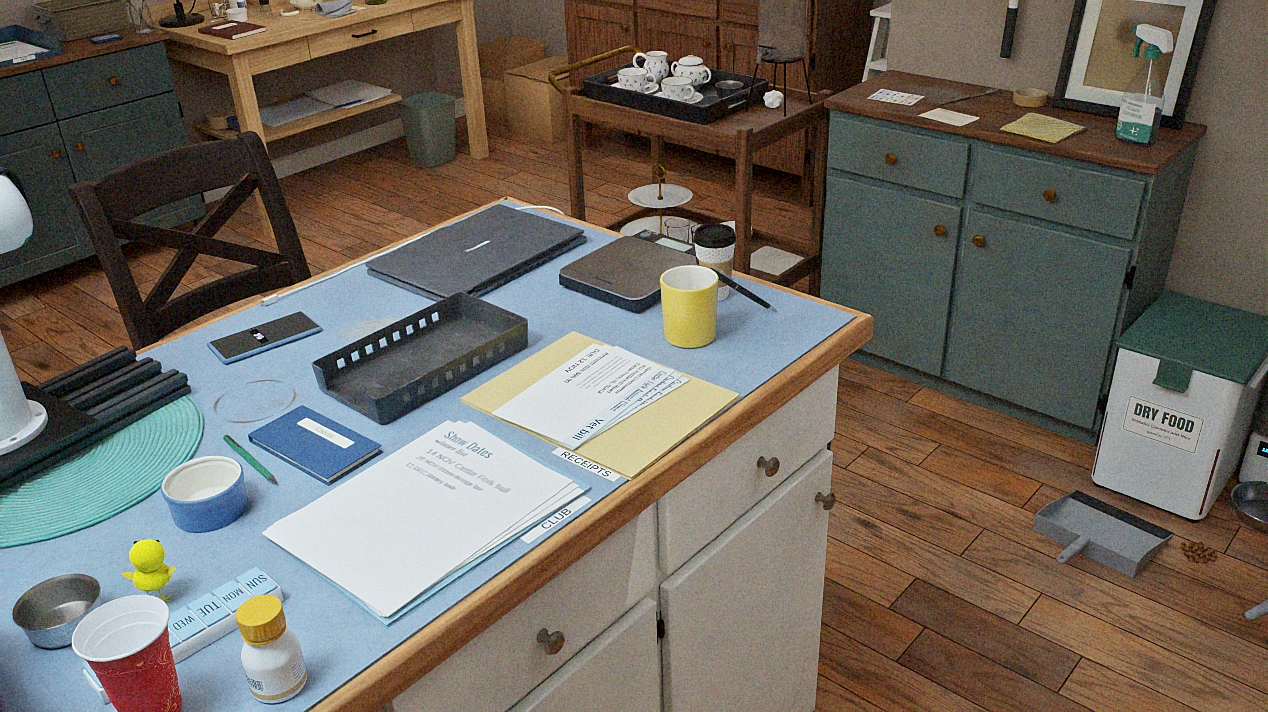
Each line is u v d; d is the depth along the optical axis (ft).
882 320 10.110
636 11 14.571
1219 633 7.470
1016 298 9.097
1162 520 8.517
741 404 4.648
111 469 4.381
